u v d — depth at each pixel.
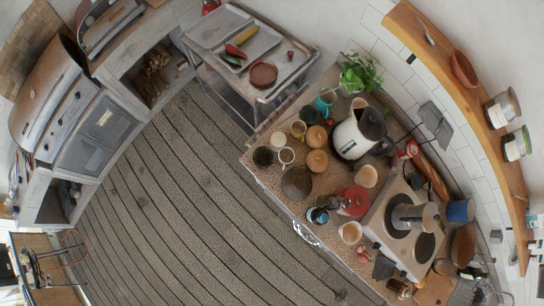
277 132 0.705
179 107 1.776
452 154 0.608
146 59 1.629
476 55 0.296
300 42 0.980
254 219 1.541
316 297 1.370
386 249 0.602
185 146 1.679
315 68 1.058
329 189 0.721
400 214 0.563
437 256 0.633
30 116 0.578
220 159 1.657
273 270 1.434
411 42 0.346
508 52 0.175
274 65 0.900
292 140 0.766
